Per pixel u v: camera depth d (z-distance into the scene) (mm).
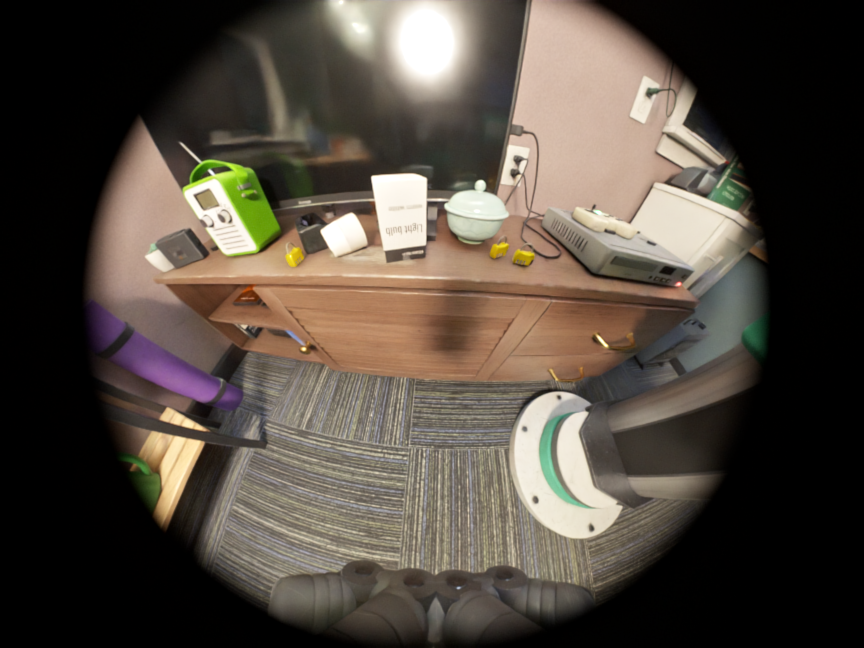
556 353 383
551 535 298
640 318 267
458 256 285
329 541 296
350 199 348
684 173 265
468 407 595
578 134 339
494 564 267
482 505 380
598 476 300
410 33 143
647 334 312
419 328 336
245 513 294
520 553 278
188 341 437
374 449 491
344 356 460
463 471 450
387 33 142
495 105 212
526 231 394
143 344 239
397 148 274
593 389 610
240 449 422
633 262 225
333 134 251
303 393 603
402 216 218
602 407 429
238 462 392
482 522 347
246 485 351
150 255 234
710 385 163
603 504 259
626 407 352
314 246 286
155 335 323
